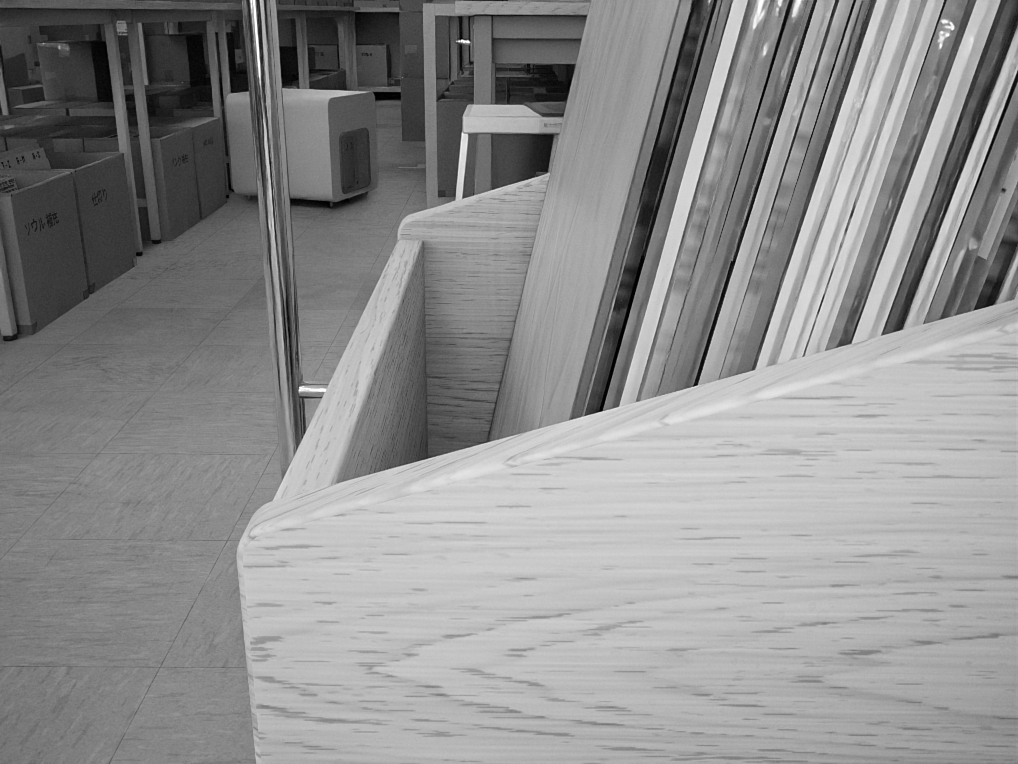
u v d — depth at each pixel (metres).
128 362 2.208
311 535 0.243
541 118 1.732
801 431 0.234
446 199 3.526
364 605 0.250
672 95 0.252
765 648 0.254
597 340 0.277
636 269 0.267
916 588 0.248
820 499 0.240
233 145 3.957
